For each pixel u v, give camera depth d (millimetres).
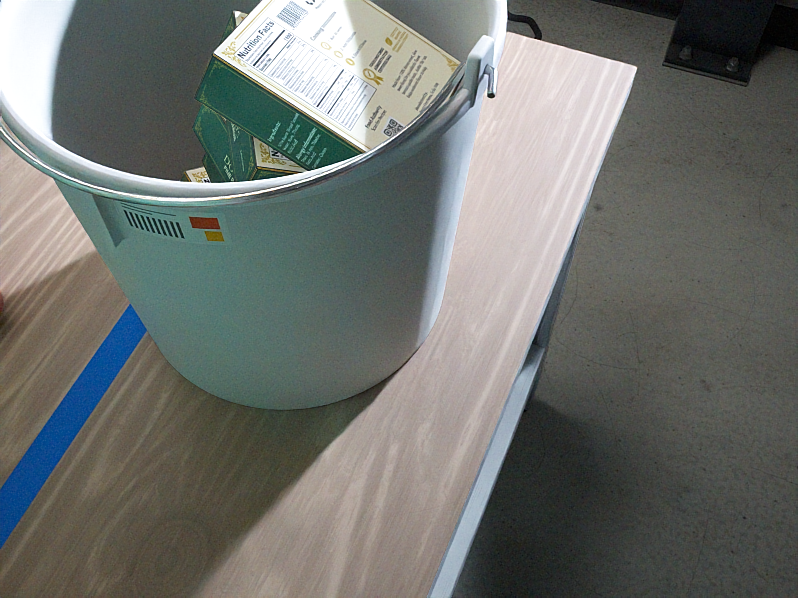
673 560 1318
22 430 646
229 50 462
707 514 1359
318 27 507
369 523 602
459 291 717
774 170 1788
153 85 663
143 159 689
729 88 1935
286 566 585
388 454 633
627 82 864
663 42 2029
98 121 621
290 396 630
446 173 497
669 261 1652
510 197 776
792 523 1348
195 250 460
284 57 479
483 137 820
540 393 1489
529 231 753
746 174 1782
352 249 483
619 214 1721
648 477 1397
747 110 1893
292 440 640
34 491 617
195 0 640
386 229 486
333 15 520
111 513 608
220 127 539
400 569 583
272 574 582
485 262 734
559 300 1173
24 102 503
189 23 651
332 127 467
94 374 673
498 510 1368
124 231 466
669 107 1899
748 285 1617
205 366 607
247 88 463
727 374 1507
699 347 1539
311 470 626
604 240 1683
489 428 644
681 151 1821
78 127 594
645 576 1304
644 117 1881
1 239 754
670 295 1606
